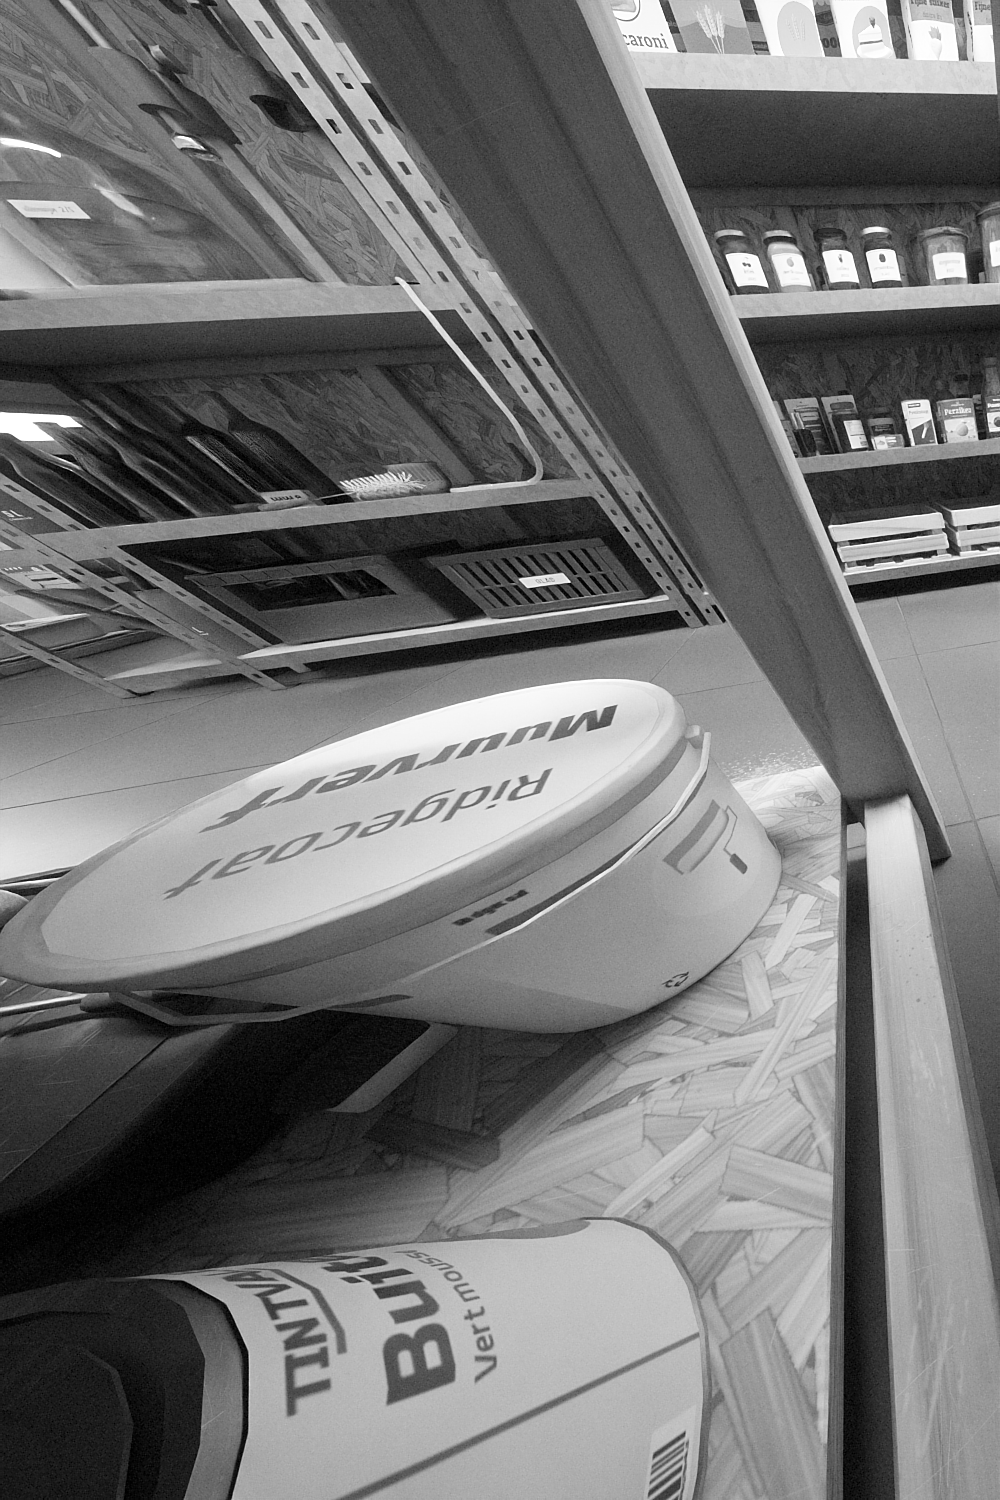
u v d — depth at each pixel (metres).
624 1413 0.124
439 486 1.096
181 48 0.847
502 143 0.145
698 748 0.256
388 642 1.196
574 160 0.150
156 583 1.113
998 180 1.163
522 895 0.173
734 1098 0.217
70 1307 0.088
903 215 1.204
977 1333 0.158
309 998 0.160
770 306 0.947
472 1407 0.101
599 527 1.512
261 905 0.146
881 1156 0.201
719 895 0.259
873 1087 0.332
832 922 0.294
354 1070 0.219
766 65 0.756
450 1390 0.101
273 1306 0.095
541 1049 0.243
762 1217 0.181
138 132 0.889
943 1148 0.201
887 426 1.276
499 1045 0.247
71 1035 0.249
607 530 1.396
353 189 0.869
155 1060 0.254
